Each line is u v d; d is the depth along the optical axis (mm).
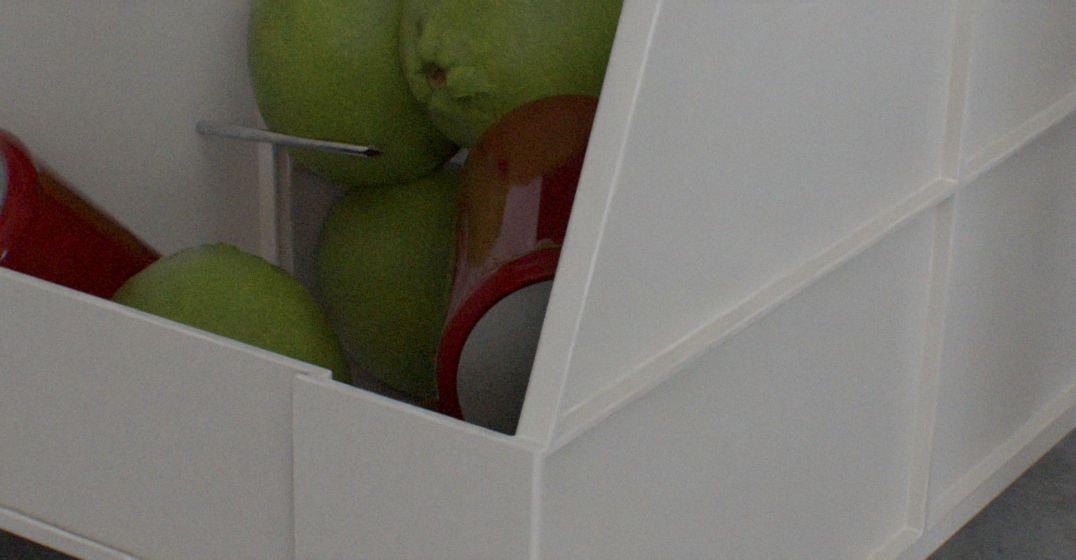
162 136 659
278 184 702
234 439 499
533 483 456
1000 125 609
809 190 530
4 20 603
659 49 464
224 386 496
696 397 510
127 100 645
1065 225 663
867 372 578
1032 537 636
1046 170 642
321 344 541
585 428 465
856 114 540
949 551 628
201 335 496
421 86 607
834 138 534
